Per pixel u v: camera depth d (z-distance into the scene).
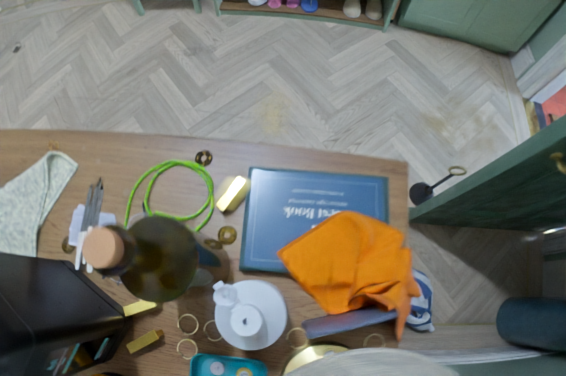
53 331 0.237
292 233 0.432
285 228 0.434
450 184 1.317
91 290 0.393
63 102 1.436
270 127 1.381
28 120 1.412
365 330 0.415
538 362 0.828
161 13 1.599
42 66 1.519
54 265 0.373
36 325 0.221
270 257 0.423
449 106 1.430
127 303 0.421
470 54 1.538
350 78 1.460
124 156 0.484
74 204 0.461
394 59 1.502
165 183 0.471
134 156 0.484
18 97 1.461
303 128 1.381
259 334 0.297
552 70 1.185
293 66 1.476
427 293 1.075
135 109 1.412
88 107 1.422
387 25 1.489
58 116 1.412
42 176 0.459
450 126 1.398
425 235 1.255
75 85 1.465
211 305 0.424
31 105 1.439
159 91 1.438
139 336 0.408
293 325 0.417
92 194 0.466
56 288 0.318
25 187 0.458
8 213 0.443
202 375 0.393
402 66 1.490
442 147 1.366
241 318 0.277
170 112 1.404
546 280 1.163
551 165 0.540
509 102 1.454
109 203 0.462
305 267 0.418
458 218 1.109
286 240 0.430
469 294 1.184
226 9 1.525
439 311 1.168
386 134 1.378
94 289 0.401
